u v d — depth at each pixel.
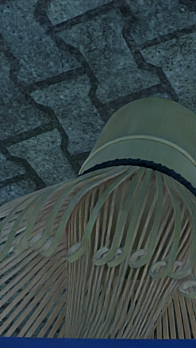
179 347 0.058
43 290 0.141
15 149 1.687
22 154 1.696
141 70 1.491
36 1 1.396
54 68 1.508
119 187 0.159
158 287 0.121
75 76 1.521
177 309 0.144
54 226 0.144
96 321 0.107
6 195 1.803
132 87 1.523
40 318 0.138
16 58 1.502
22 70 1.520
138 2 1.374
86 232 0.082
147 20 1.401
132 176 0.140
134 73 1.497
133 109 0.178
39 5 1.404
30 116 1.609
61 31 1.443
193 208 0.099
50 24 1.434
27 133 1.651
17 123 1.628
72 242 0.132
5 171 1.742
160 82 1.508
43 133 1.645
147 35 1.426
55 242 0.080
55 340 0.060
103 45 1.455
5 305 2.155
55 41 1.462
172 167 0.144
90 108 1.576
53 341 0.059
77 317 0.110
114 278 0.152
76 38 1.449
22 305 0.135
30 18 1.425
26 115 1.608
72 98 1.561
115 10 1.392
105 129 0.177
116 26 1.419
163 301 0.122
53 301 0.143
